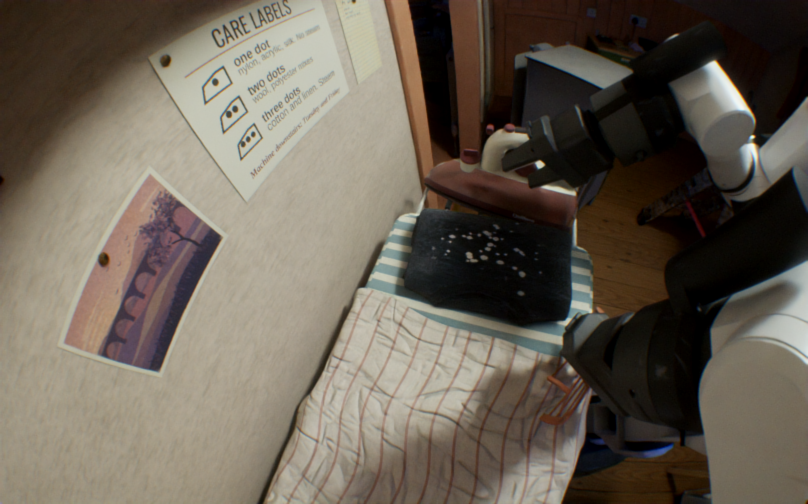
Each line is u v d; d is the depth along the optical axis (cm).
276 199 27.1
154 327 15.8
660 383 9.1
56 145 7.0
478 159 41.4
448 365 33.0
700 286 7.9
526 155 29.0
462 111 147.0
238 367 25.3
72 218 9.1
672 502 47.4
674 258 10.2
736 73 78.8
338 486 26.2
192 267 18.9
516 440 25.9
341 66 30.3
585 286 34.4
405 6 37.9
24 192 5.5
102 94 8.8
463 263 36.8
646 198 138.4
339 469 27.5
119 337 12.8
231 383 24.4
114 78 9.1
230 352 24.1
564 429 24.6
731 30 57.5
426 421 29.5
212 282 21.3
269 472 31.4
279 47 20.8
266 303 28.5
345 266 44.0
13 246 5.2
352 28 29.6
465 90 134.4
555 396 27.6
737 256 5.5
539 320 32.6
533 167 38.8
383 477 26.3
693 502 36.4
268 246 27.4
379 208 51.4
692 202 97.9
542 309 32.1
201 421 20.4
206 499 19.4
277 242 28.6
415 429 29.1
